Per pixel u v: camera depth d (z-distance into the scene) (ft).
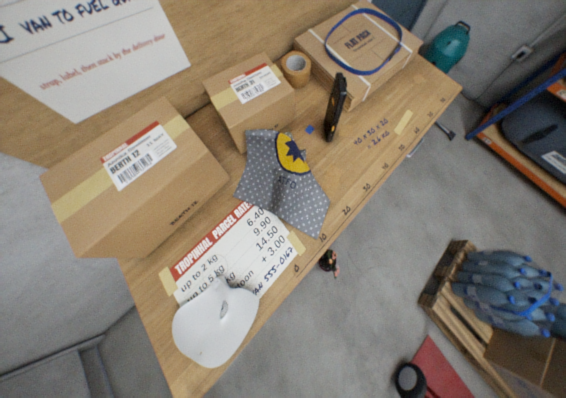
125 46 1.148
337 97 1.295
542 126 4.297
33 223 1.449
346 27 2.108
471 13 5.188
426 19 5.248
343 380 3.425
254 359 3.465
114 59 1.151
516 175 5.230
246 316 1.195
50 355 2.736
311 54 1.913
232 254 1.356
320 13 2.143
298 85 1.939
